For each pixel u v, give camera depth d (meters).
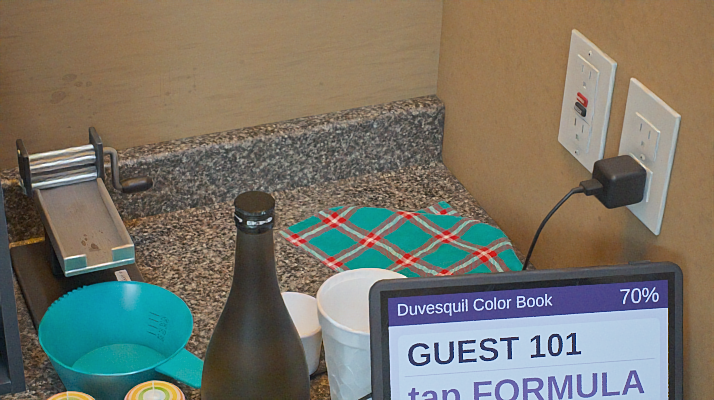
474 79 1.438
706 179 1.089
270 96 1.451
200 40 1.385
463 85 1.465
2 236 1.119
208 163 1.433
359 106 1.501
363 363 1.127
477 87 1.435
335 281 1.167
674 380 1.111
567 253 1.321
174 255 1.384
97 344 1.253
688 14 1.071
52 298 1.294
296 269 1.370
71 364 1.231
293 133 1.457
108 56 1.355
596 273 1.090
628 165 1.153
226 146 1.432
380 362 1.073
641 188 1.154
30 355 1.248
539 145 1.333
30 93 1.343
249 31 1.401
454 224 1.414
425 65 1.507
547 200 1.339
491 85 1.404
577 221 1.292
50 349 1.193
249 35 1.403
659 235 1.166
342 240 1.410
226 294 1.333
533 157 1.349
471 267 1.343
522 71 1.338
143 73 1.379
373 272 1.177
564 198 1.147
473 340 1.081
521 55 1.334
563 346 1.093
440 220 1.422
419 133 1.520
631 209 1.190
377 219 1.426
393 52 1.482
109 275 1.327
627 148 1.178
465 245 1.381
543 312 1.087
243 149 1.441
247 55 1.415
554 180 1.318
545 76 1.297
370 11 1.444
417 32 1.481
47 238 1.309
